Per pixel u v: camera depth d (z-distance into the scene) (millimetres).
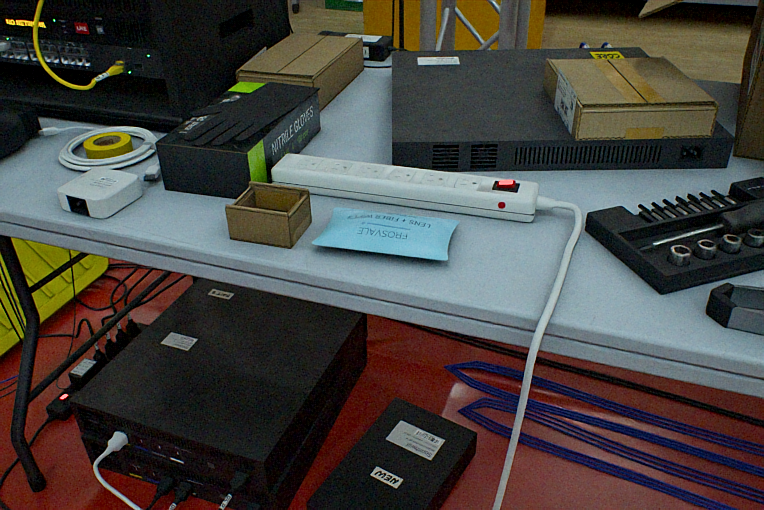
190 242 773
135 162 943
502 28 1966
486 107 984
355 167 856
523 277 702
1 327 1733
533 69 1122
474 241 763
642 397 1571
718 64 3558
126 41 1015
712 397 1566
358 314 1567
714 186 860
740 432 1478
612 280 695
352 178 834
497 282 696
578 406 1552
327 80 1110
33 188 895
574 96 877
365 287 705
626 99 874
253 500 1301
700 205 797
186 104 1021
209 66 1061
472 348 1726
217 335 1515
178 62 986
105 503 1358
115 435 1339
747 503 1328
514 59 1169
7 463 1448
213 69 1073
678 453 1434
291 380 1390
